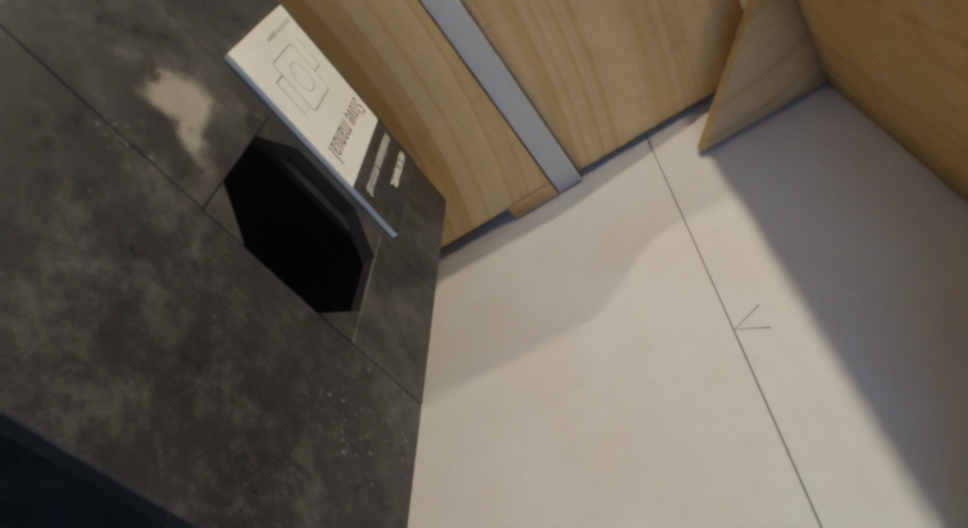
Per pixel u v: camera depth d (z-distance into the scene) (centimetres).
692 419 48.5
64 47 34.9
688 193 68.5
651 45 74.0
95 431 26.4
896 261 47.1
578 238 75.4
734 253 58.1
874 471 38.0
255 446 33.3
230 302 36.7
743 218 60.5
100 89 35.8
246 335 36.6
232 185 70.8
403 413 46.3
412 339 52.5
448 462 61.8
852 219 52.4
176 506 27.9
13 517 30.3
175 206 36.6
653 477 47.0
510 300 75.0
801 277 51.5
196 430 30.6
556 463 53.6
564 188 84.6
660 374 53.5
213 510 29.3
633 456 49.4
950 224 46.4
